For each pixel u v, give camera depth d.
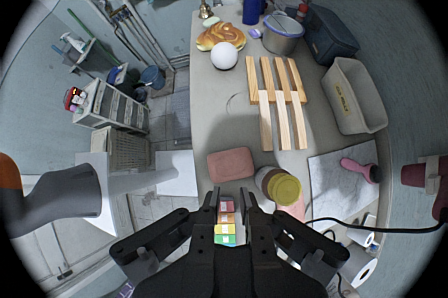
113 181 0.415
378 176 0.182
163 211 1.081
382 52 0.127
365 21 0.126
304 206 0.205
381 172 0.184
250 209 0.082
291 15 0.285
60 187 0.155
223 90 0.282
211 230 0.056
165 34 0.845
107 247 0.608
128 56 0.941
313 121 0.253
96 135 0.675
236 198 0.240
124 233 0.894
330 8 0.221
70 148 0.517
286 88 0.249
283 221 0.066
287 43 0.241
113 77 0.826
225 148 0.259
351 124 0.194
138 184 0.573
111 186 0.391
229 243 0.201
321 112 0.255
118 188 0.429
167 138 1.203
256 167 0.248
